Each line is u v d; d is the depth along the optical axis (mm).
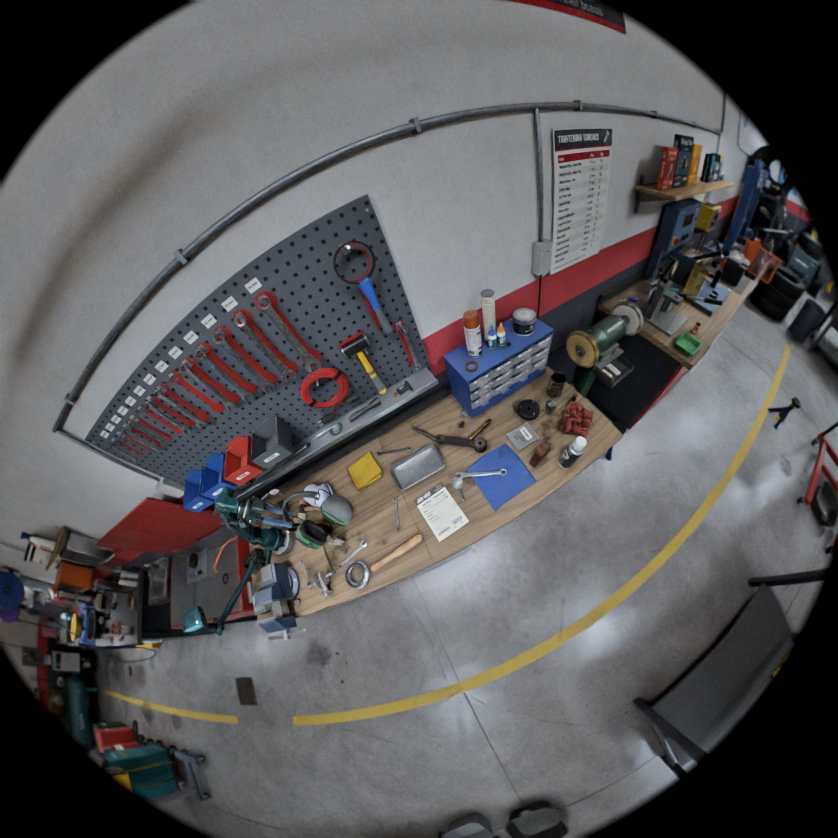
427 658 1200
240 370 682
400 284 700
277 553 1010
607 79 275
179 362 567
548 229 741
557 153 499
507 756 657
